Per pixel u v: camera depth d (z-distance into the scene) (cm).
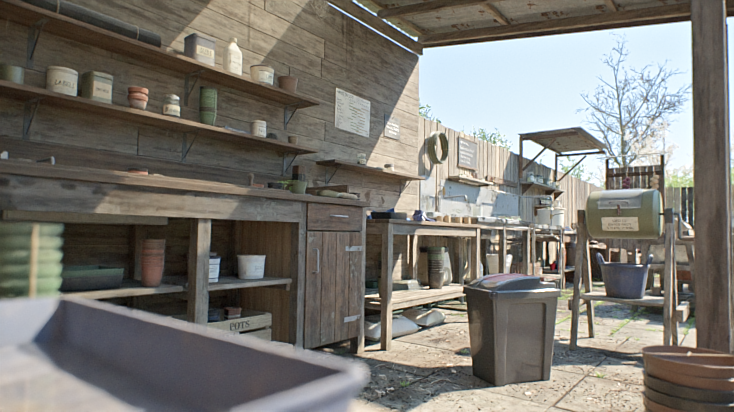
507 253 640.0
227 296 273.3
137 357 41.7
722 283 137.6
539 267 610.5
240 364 33.1
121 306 228.9
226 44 278.6
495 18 382.5
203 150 265.3
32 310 50.9
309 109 332.2
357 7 370.3
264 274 260.3
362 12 375.3
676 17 328.8
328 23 349.3
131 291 182.4
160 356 39.4
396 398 202.5
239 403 32.5
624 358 274.9
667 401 119.3
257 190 215.2
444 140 486.9
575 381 230.4
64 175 153.3
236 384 33.0
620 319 410.2
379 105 398.3
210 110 252.4
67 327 51.5
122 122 230.7
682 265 433.1
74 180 157.0
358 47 377.0
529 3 357.2
